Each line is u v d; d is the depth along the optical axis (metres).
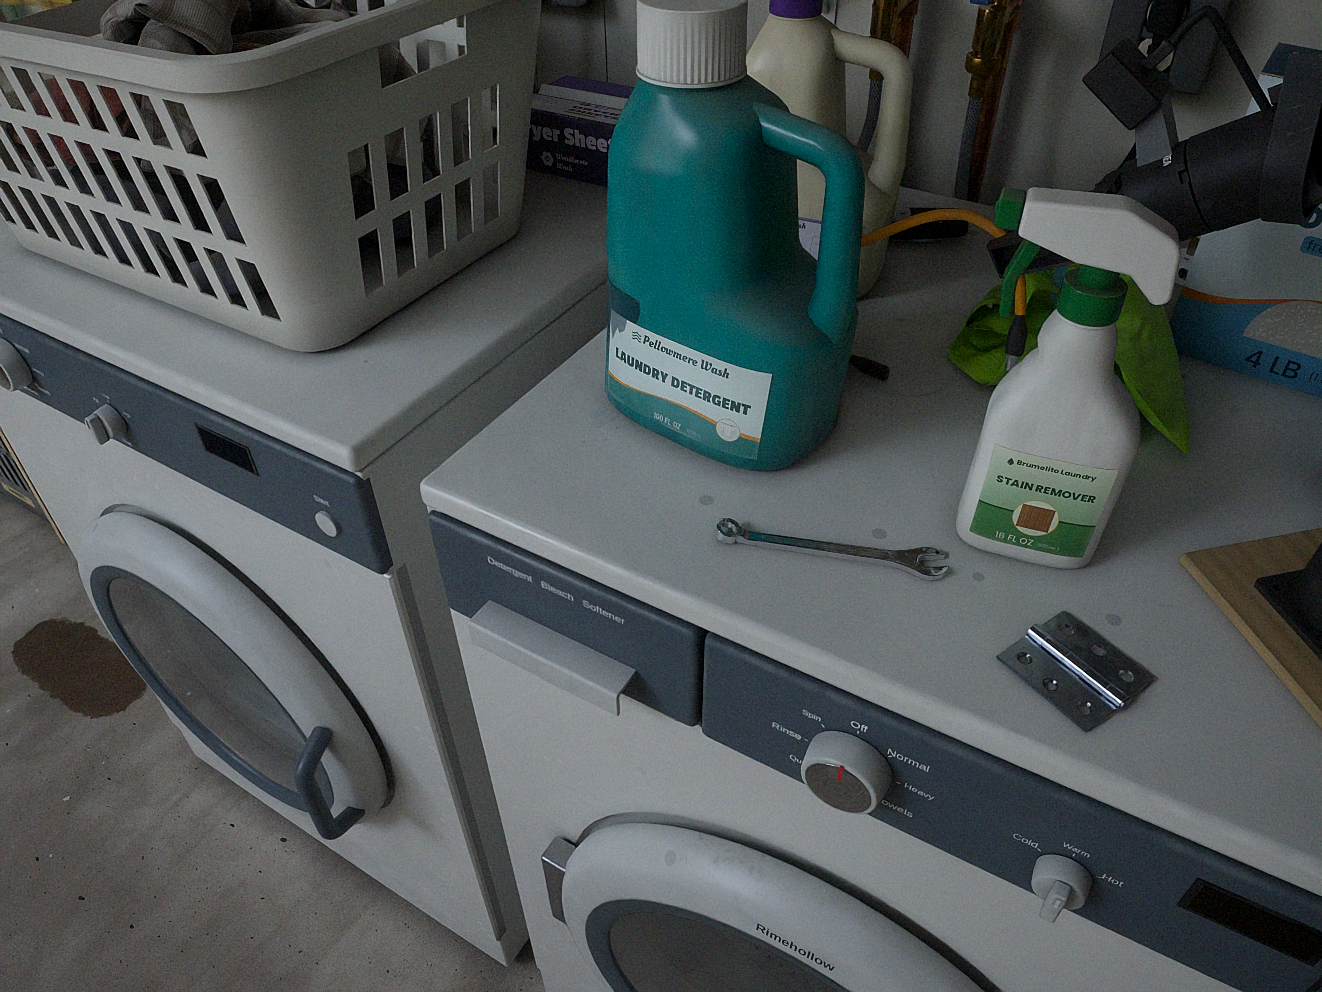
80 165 0.765
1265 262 0.699
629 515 0.635
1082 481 0.545
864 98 1.126
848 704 0.550
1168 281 0.471
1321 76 0.467
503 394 0.838
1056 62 0.992
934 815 0.567
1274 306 0.712
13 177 0.852
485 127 0.945
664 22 0.534
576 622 0.655
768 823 0.689
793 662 0.557
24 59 0.664
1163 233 0.459
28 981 1.318
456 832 1.071
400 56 0.893
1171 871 0.487
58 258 0.924
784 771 0.626
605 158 1.026
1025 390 0.531
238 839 1.494
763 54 0.748
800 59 0.737
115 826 1.511
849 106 1.142
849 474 0.664
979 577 0.586
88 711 1.685
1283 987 0.492
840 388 0.663
